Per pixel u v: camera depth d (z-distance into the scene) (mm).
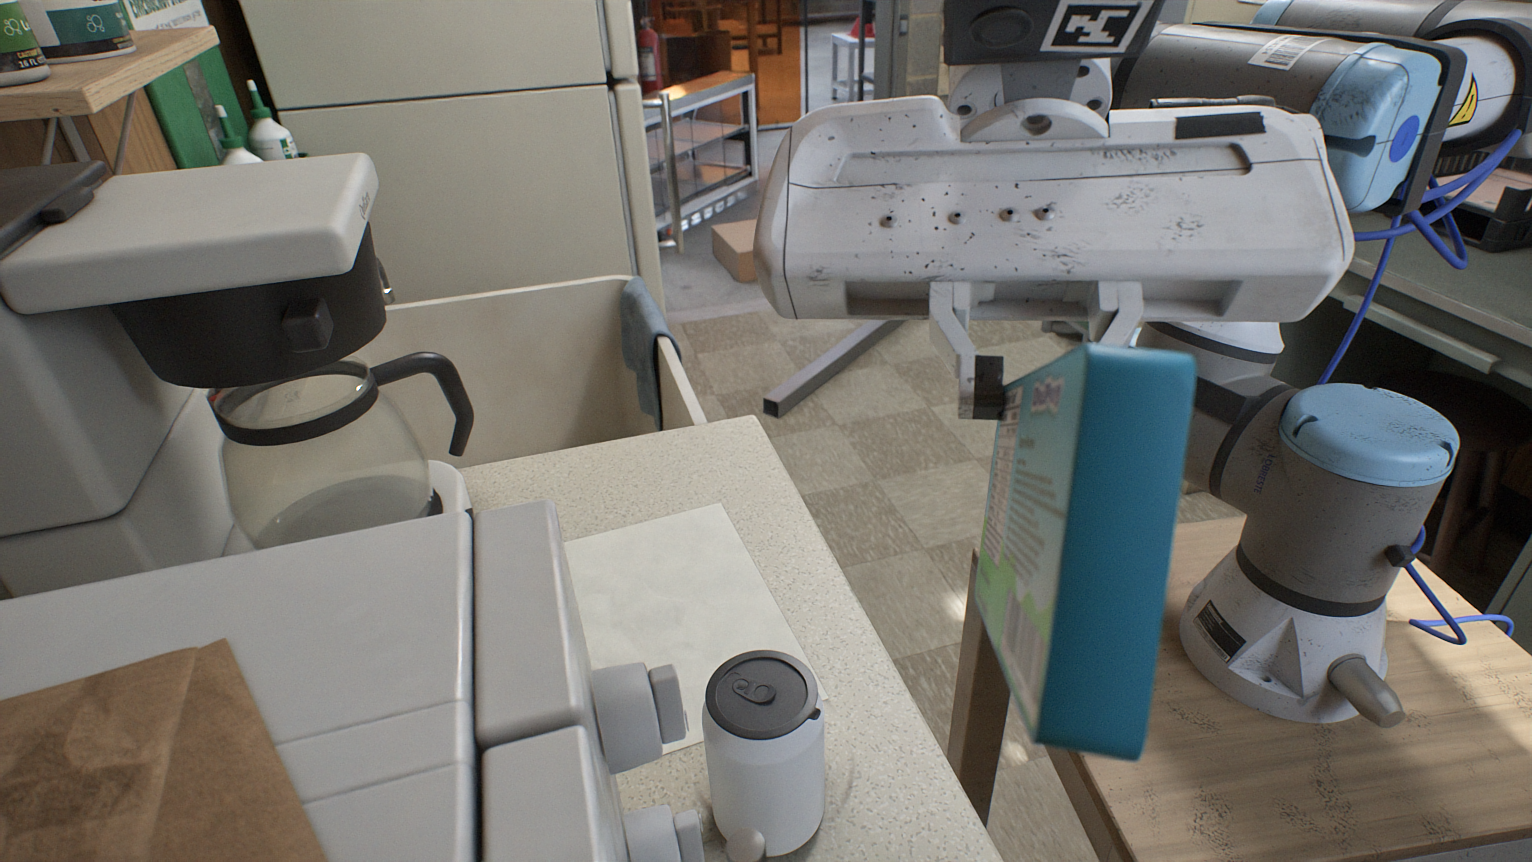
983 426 2534
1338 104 318
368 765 226
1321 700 552
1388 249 539
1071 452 157
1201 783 529
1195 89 361
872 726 553
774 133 5678
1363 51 321
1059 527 159
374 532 310
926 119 311
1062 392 176
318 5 1406
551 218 1704
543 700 246
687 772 527
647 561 694
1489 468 1809
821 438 2500
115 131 996
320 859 203
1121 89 389
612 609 648
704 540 715
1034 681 164
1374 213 1902
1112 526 152
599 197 1711
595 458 825
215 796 217
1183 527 737
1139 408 151
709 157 5200
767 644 614
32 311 446
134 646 265
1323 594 530
